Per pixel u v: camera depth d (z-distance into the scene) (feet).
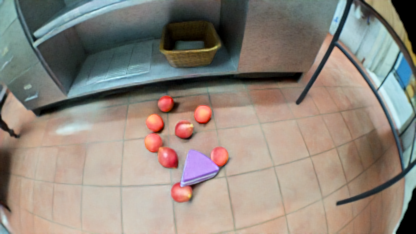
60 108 2.483
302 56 2.030
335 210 1.390
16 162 1.785
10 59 0.989
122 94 2.567
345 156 1.803
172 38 2.640
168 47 2.335
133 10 2.216
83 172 1.835
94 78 2.147
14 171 1.666
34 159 1.876
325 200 1.507
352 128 2.067
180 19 2.535
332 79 2.779
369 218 1.071
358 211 1.250
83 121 2.298
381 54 2.372
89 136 2.143
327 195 1.541
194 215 1.587
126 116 2.325
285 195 1.636
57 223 1.364
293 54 2.001
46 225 1.290
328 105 2.363
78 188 1.701
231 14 1.962
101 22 2.239
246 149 1.997
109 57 2.437
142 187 1.762
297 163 1.844
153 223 1.532
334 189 1.563
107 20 2.243
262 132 2.123
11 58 1.028
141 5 2.169
